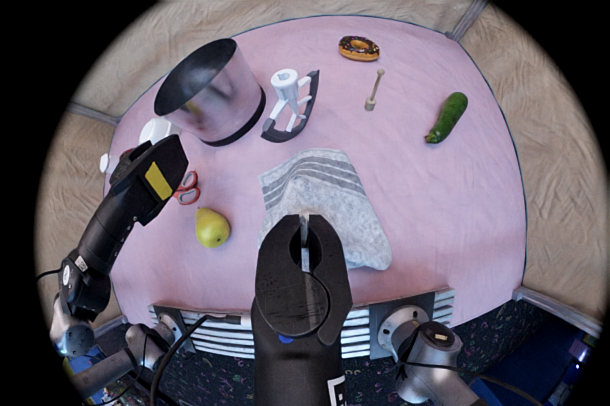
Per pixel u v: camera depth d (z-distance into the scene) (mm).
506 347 1088
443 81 252
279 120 283
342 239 250
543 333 907
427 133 275
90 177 214
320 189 237
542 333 925
